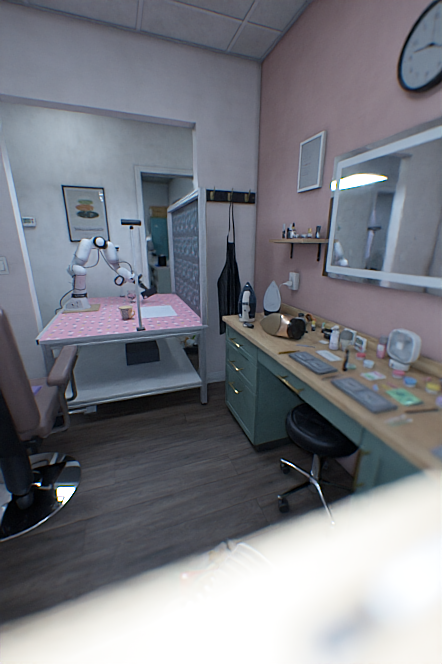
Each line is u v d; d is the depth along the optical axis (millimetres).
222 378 2792
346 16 1370
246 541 1295
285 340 1538
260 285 2505
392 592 124
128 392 2106
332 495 1531
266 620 122
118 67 1840
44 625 1010
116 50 1812
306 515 1419
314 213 1734
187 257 2571
